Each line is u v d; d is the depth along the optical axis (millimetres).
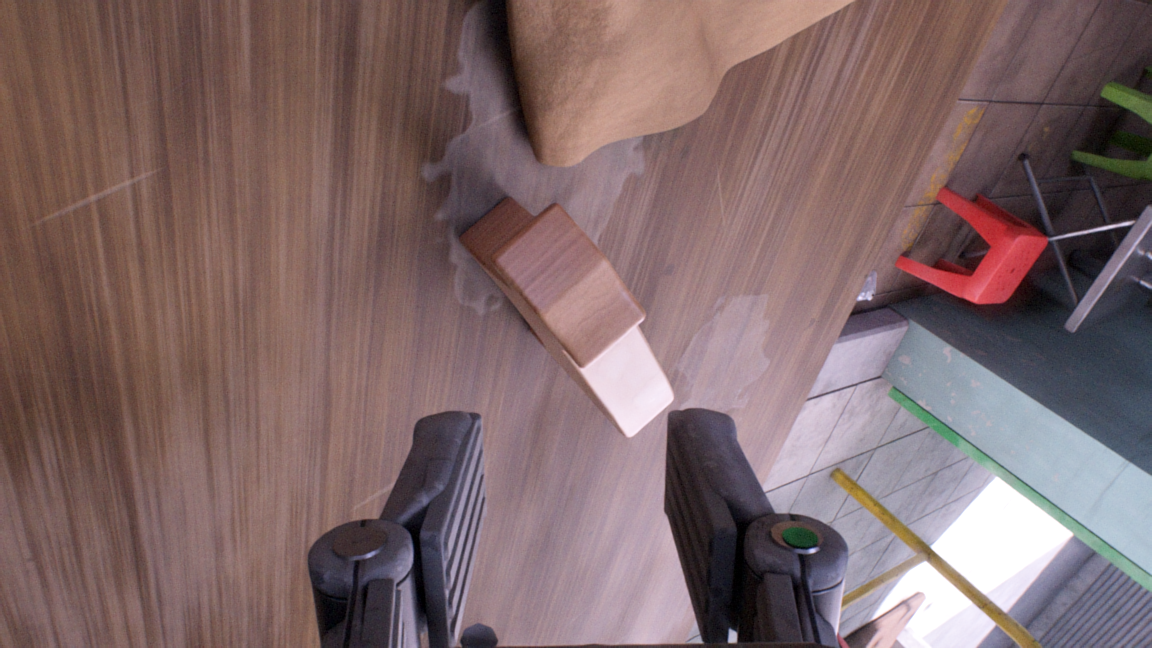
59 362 215
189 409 247
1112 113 2488
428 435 144
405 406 302
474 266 280
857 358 2242
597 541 462
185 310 227
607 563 488
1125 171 2388
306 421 278
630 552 498
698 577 125
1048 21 1938
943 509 3961
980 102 1982
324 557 107
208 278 225
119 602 278
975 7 362
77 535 252
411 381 296
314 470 295
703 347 402
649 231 324
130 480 251
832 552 108
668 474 157
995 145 2166
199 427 254
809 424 2333
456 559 123
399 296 269
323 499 307
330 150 223
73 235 198
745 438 495
